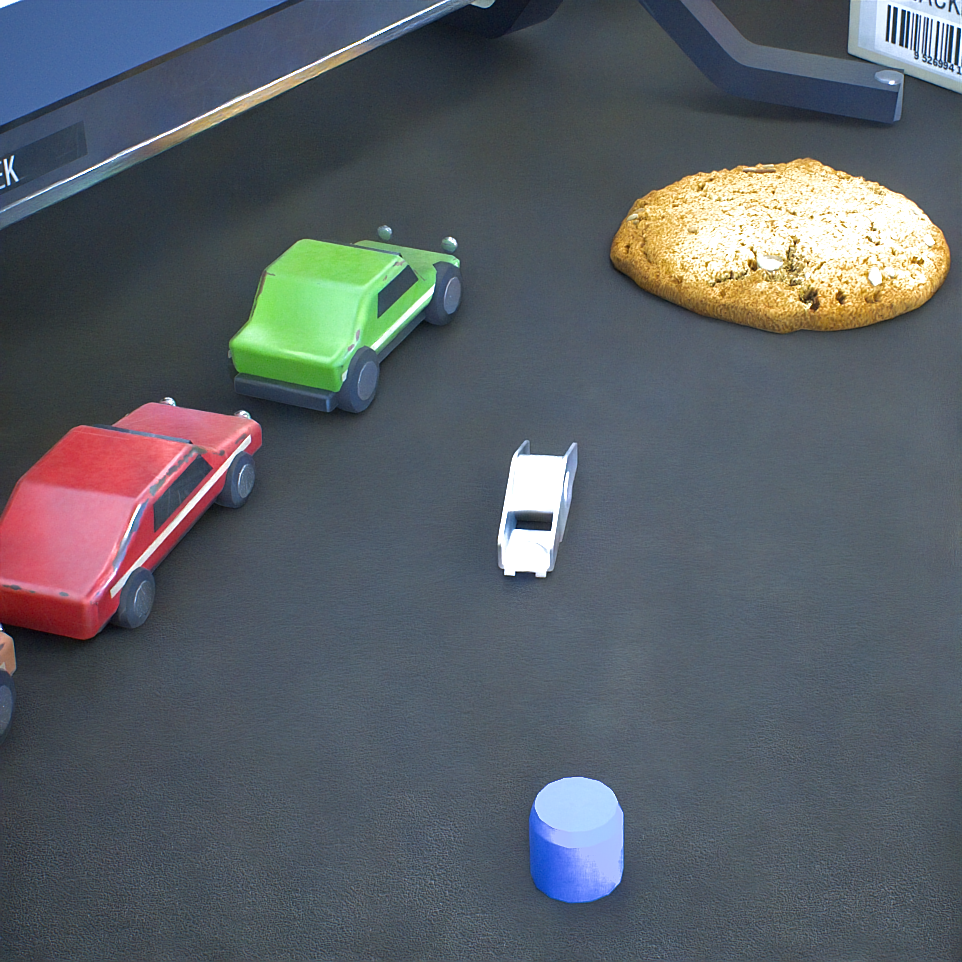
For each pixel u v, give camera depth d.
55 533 0.415
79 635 0.406
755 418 0.485
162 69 0.479
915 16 0.651
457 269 0.523
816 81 0.624
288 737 0.390
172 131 0.486
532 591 0.428
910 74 0.661
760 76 0.627
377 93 0.656
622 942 0.344
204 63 0.490
